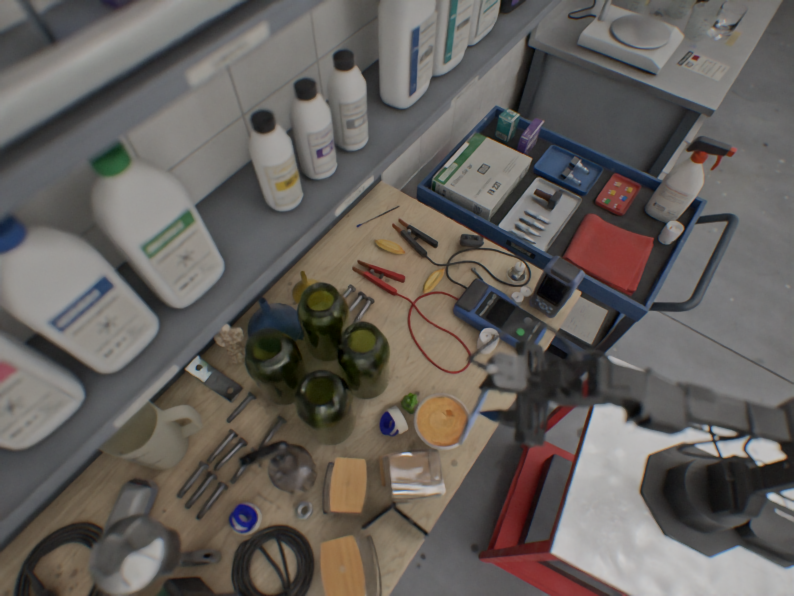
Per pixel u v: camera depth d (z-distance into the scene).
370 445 0.975
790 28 3.285
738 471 0.815
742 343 2.068
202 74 0.466
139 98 0.427
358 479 0.867
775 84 2.974
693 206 1.366
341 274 1.191
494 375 0.595
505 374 0.599
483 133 1.538
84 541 0.881
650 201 1.333
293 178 0.774
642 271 1.253
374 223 1.273
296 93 0.725
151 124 0.687
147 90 0.429
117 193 0.537
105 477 0.945
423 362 1.068
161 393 1.026
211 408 1.017
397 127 0.937
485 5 1.005
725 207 2.464
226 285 0.751
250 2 0.511
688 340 2.077
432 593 1.601
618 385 0.572
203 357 1.078
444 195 1.375
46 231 0.513
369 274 1.167
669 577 0.880
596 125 1.845
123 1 0.506
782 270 2.261
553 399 0.611
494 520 1.716
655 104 1.652
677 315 2.141
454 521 1.715
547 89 1.865
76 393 0.631
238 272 0.764
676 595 0.865
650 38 1.596
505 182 1.349
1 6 0.479
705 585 0.873
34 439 0.610
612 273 1.242
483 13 1.017
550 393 0.611
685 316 2.138
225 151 0.833
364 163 0.887
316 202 0.838
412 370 1.059
